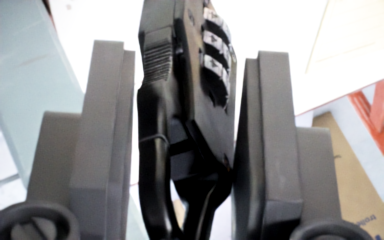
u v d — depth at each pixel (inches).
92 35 23.60
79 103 19.57
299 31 27.19
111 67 6.94
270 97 6.79
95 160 6.20
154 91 7.18
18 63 20.01
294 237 5.95
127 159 6.78
